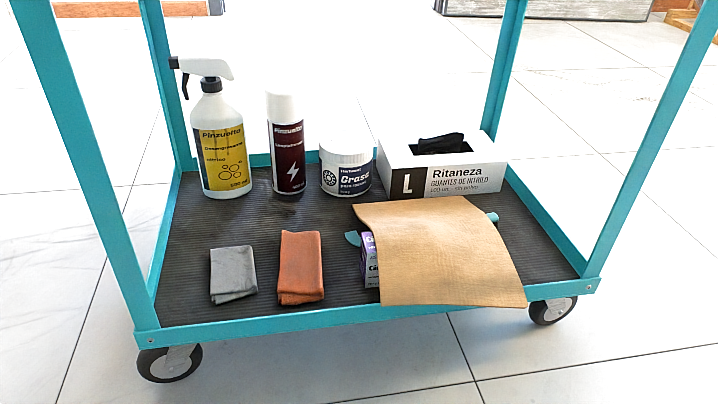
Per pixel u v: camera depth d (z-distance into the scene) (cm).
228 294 65.7
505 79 90.9
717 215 108.7
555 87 166.8
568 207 108.9
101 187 45.4
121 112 138.4
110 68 165.0
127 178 111.3
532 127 141.0
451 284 63.6
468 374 72.6
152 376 66.4
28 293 82.0
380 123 139.1
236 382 70.0
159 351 64.2
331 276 70.6
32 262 88.0
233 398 67.9
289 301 64.7
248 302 66.0
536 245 78.2
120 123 133.0
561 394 70.5
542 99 157.9
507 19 85.3
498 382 71.7
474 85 165.3
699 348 78.2
